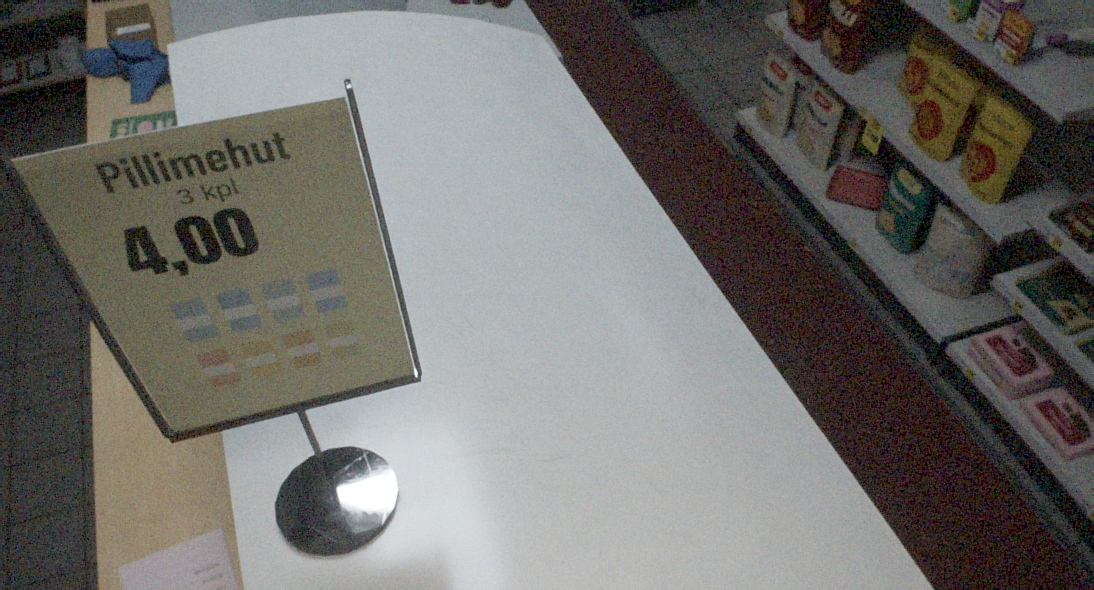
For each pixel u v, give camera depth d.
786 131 3.277
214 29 1.653
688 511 0.793
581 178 1.176
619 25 4.126
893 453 2.498
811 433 0.939
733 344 1.011
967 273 2.631
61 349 2.776
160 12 2.373
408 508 0.764
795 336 2.800
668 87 3.773
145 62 2.097
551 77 1.392
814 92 3.061
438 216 1.041
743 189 3.304
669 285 1.055
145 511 1.338
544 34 1.640
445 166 1.114
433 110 1.204
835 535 0.829
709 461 0.846
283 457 0.804
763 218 3.190
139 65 2.093
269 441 0.817
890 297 2.829
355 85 1.224
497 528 0.753
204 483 1.372
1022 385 2.415
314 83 1.219
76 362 2.740
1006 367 2.441
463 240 1.014
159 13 2.370
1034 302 2.333
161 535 1.311
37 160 0.471
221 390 0.634
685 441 0.856
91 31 2.311
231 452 0.813
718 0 4.276
